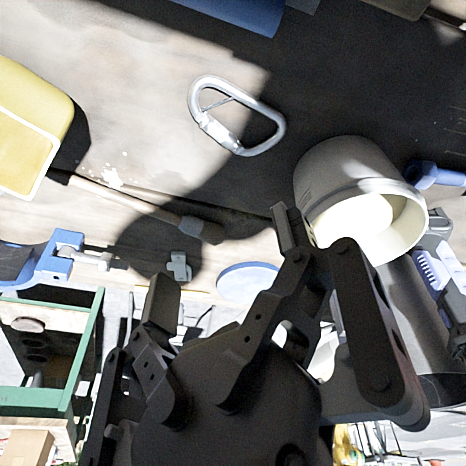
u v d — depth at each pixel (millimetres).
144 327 175
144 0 248
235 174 377
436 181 350
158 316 177
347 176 283
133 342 164
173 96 306
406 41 268
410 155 354
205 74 290
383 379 80
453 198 402
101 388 157
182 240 471
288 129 331
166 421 110
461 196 399
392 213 332
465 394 425
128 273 539
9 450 1447
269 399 99
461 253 488
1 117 305
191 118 323
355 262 109
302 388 95
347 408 90
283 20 257
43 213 430
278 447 89
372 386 81
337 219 349
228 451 97
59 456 2279
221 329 133
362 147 313
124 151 354
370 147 316
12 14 257
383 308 99
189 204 416
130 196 395
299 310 121
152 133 336
